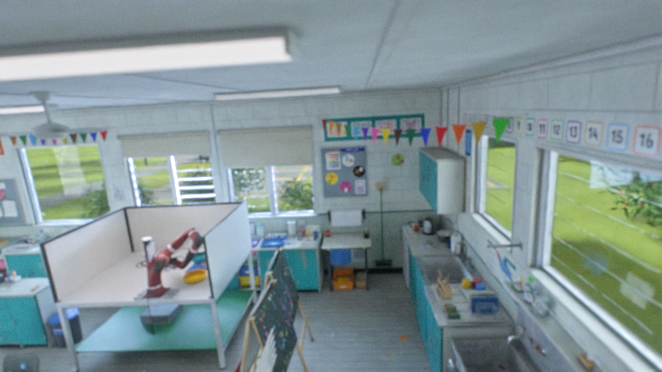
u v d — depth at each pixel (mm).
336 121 5024
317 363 3633
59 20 703
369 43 1161
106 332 3999
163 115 5152
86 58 906
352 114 4991
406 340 3908
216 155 5217
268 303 2794
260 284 5046
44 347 4152
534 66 2242
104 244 4255
